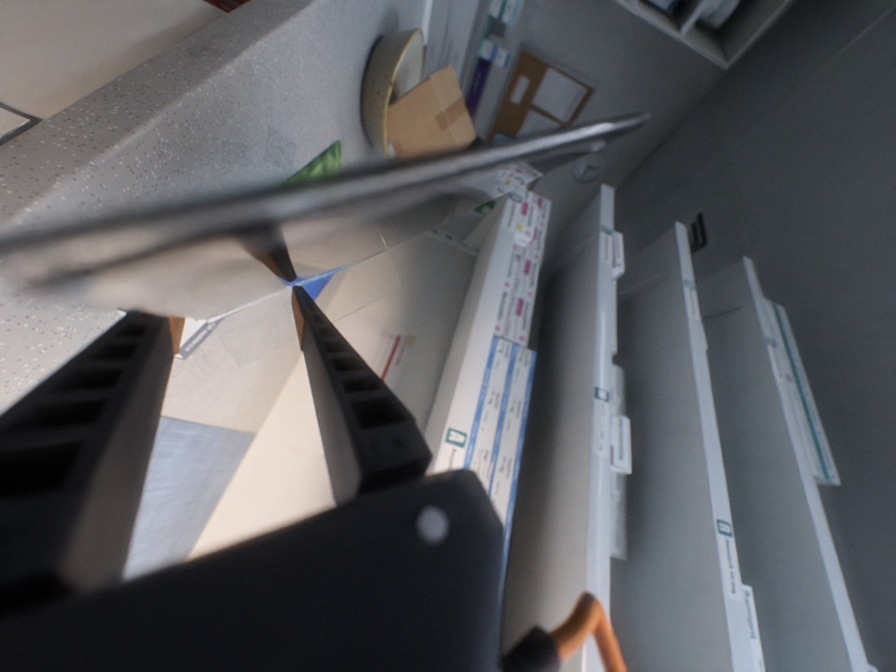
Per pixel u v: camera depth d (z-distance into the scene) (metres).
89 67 0.206
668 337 0.672
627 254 1.900
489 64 1.750
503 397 0.523
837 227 0.920
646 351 0.718
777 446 0.600
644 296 0.792
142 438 0.069
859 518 0.686
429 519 0.053
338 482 0.079
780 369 0.651
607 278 0.603
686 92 1.739
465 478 0.067
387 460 0.068
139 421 0.067
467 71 1.474
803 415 0.653
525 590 0.485
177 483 0.341
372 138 0.471
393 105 0.414
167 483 0.323
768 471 0.599
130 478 0.062
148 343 0.078
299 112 0.311
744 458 0.644
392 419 0.087
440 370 0.685
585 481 0.446
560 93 1.898
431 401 0.650
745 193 1.262
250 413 0.468
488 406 0.508
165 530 0.353
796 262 0.991
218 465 0.424
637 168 2.161
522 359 0.564
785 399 0.616
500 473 0.471
